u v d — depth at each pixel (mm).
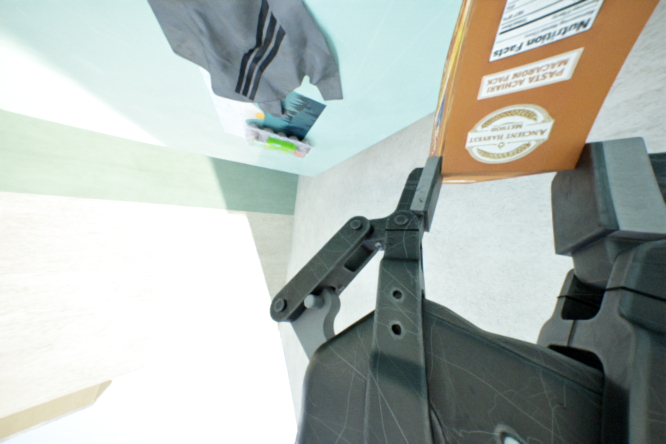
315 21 299
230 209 2847
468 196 686
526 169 66
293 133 684
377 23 293
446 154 75
